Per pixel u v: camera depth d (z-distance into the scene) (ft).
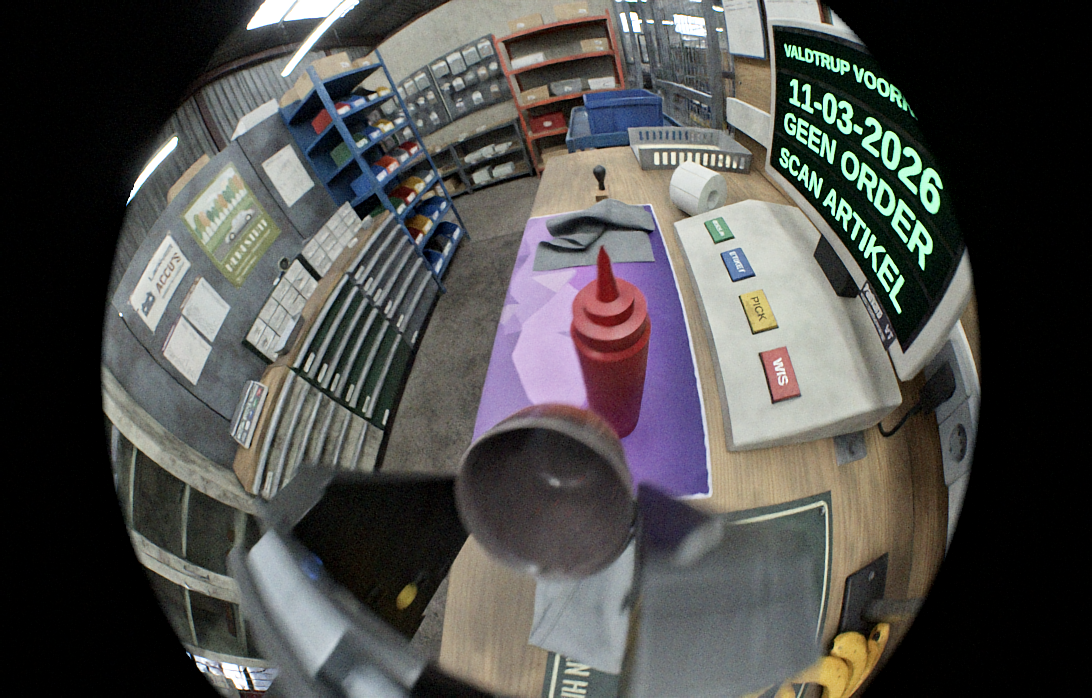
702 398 0.892
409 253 5.295
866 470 0.460
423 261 5.949
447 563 0.300
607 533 0.342
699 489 0.745
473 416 4.673
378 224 4.422
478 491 0.376
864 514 0.387
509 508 0.423
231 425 2.220
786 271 0.790
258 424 2.350
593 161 2.239
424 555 0.265
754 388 0.741
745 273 0.909
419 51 5.399
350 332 3.893
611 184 1.875
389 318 4.947
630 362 0.521
